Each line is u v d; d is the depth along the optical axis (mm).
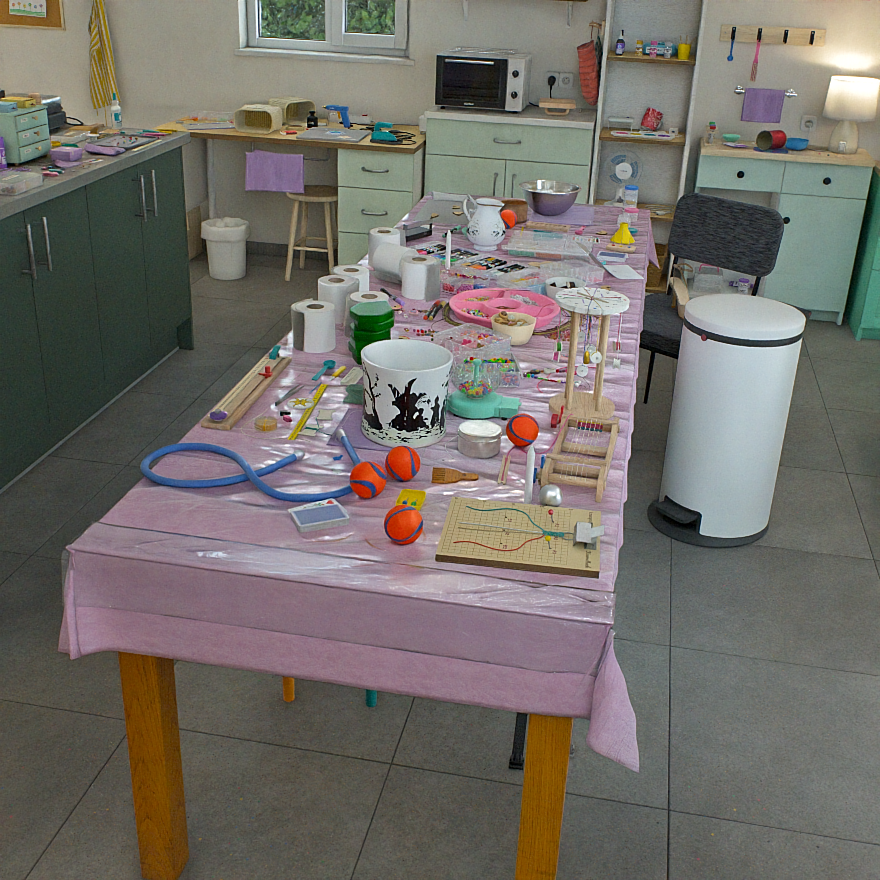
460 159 5233
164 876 2074
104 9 5642
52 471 3614
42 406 3530
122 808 2255
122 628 1798
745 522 3330
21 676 2634
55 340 3563
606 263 3396
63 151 3706
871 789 2390
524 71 5089
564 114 5176
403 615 1671
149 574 1740
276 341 4829
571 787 2360
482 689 1707
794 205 5138
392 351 2200
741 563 3244
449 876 2125
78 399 3758
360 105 5661
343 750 2439
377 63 5539
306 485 1967
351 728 2508
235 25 5617
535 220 3866
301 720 2526
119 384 4191
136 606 1763
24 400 3420
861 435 4135
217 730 2484
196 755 2407
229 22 5617
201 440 2122
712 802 2335
